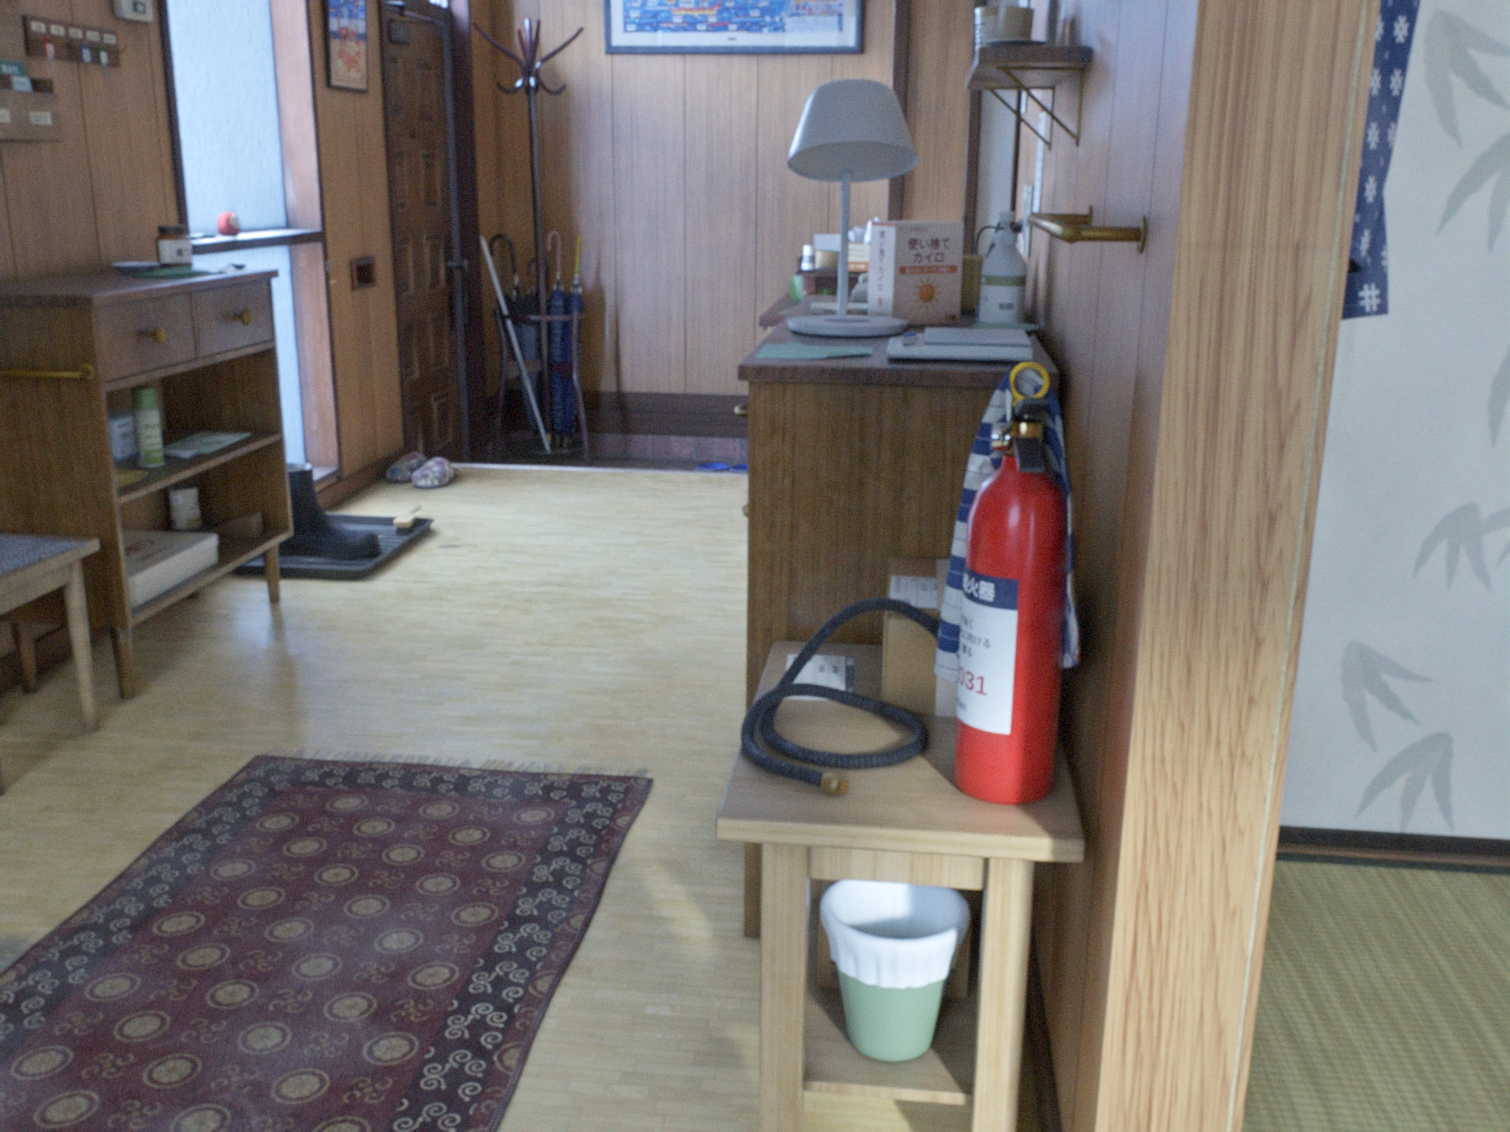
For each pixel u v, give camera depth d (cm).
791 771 144.1
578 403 607.2
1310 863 229.2
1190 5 105.2
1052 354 202.9
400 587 374.7
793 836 136.2
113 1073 172.0
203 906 211.0
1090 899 139.0
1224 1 102.2
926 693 162.3
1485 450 214.3
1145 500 116.1
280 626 341.9
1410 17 132.8
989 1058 145.0
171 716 285.4
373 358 493.4
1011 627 134.6
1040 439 133.6
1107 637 134.8
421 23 523.3
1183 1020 124.7
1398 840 232.6
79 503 280.1
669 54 603.9
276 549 357.4
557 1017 185.4
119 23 330.9
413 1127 162.8
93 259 324.5
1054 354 199.9
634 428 647.9
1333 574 222.1
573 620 348.8
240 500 358.1
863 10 587.5
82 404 274.2
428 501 471.8
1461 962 200.7
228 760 264.5
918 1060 154.8
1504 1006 190.2
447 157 585.3
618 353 641.9
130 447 320.8
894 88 415.9
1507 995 192.7
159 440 310.9
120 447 316.6
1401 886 222.1
